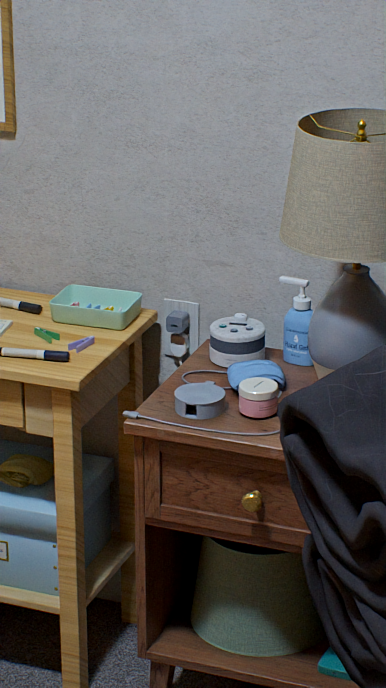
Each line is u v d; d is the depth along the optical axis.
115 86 3.080
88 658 3.298
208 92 3.017
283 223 2.802
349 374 2.272
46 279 3.282
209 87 3.013
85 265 3.239
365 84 2.905
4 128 3.178
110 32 3.045
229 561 2.976
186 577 3.166
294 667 2.970
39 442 3.428
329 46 2.904
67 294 3.195
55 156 3.177
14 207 3.250
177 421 2.837
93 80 3.091
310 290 3.084
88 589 3.177
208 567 3.019
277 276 3.098
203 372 3.023
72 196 3.195
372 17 2.858
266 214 3.061
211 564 3.010
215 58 2.989
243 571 2.967
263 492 2.813
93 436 3.375
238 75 2.984
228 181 3.065
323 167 2.694
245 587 2.974
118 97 3.085
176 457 2.851
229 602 2.994
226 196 3.078
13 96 3.154
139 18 3.014
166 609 3.087
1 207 3.261
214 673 2.980
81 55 3.082
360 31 2.874
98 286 3.245
